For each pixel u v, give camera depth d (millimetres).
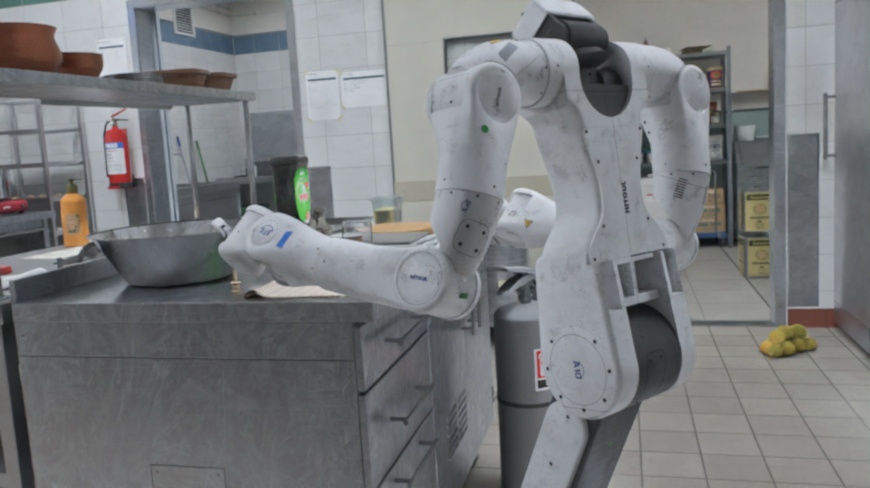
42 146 4791
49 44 1900
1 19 5258
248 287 1636
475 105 1011
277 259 1148
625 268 1189
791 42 4033
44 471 1664
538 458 1306
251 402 1509
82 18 5096
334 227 2711
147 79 2304
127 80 2106
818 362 3583
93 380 1599
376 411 1504
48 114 5264
